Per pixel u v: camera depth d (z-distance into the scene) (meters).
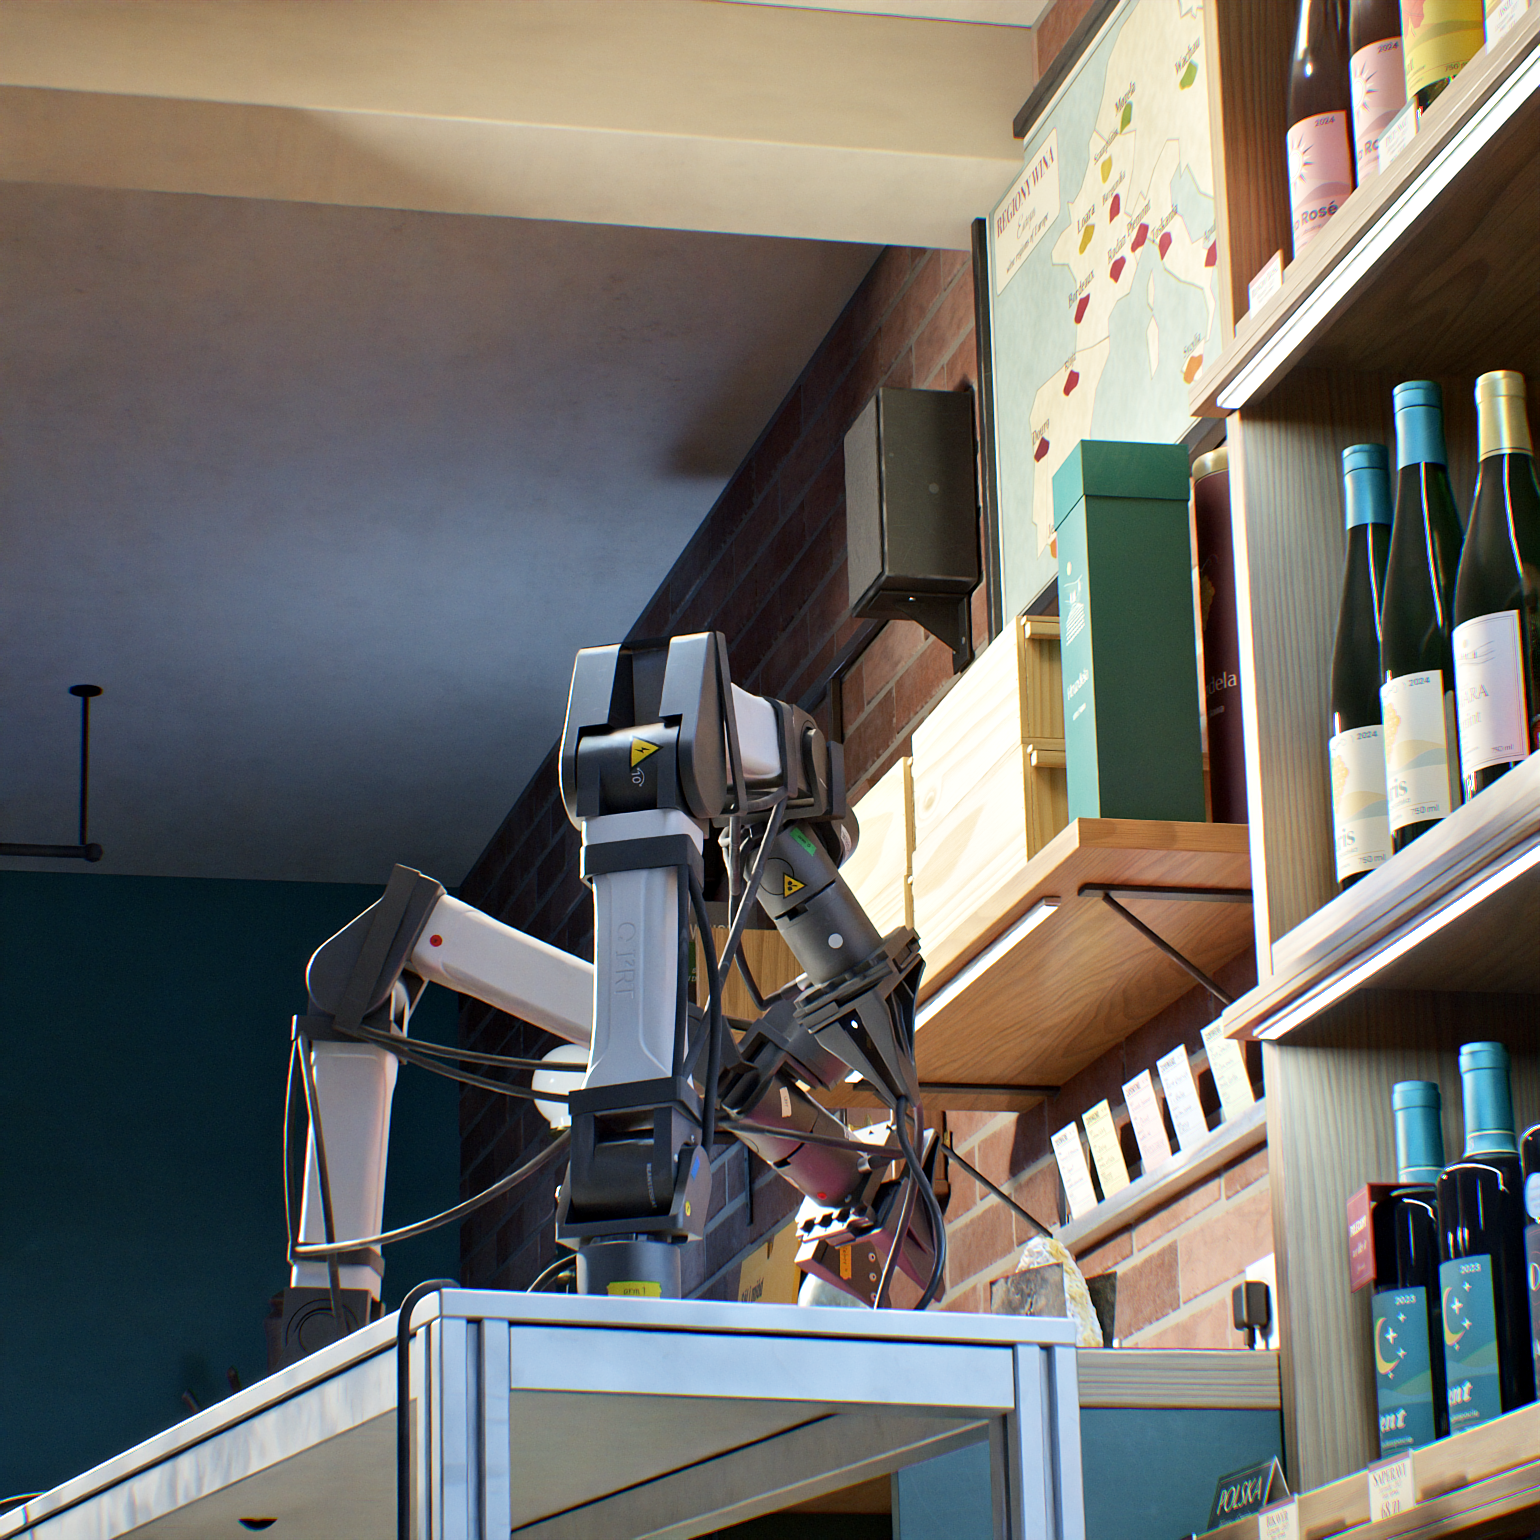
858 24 4.862
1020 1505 2.588
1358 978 2.913
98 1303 7.863
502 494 6.267
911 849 4.393
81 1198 7.907
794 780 3.068
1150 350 4.416
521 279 5.542
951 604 5.056
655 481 6.233
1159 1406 3.028
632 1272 2.724
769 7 4.842
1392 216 2.885
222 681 7.034
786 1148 3.329
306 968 8.118
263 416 5.959
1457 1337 2.854
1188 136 4.331
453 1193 8.067
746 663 6.076
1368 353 3.214
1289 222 3.266
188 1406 7.850
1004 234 4.926
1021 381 4.839
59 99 4.647
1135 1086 4.291
